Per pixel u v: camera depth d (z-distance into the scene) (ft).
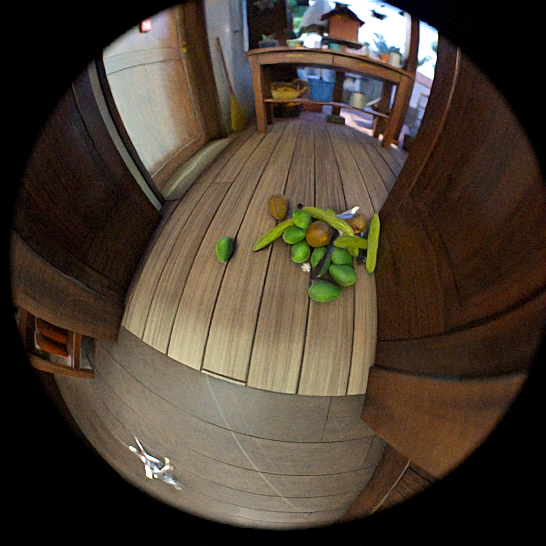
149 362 1.048
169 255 1.726
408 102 2.165
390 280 1.141
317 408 0.907
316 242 1.434
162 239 1.846
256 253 1.670
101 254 1.006
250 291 1.468
